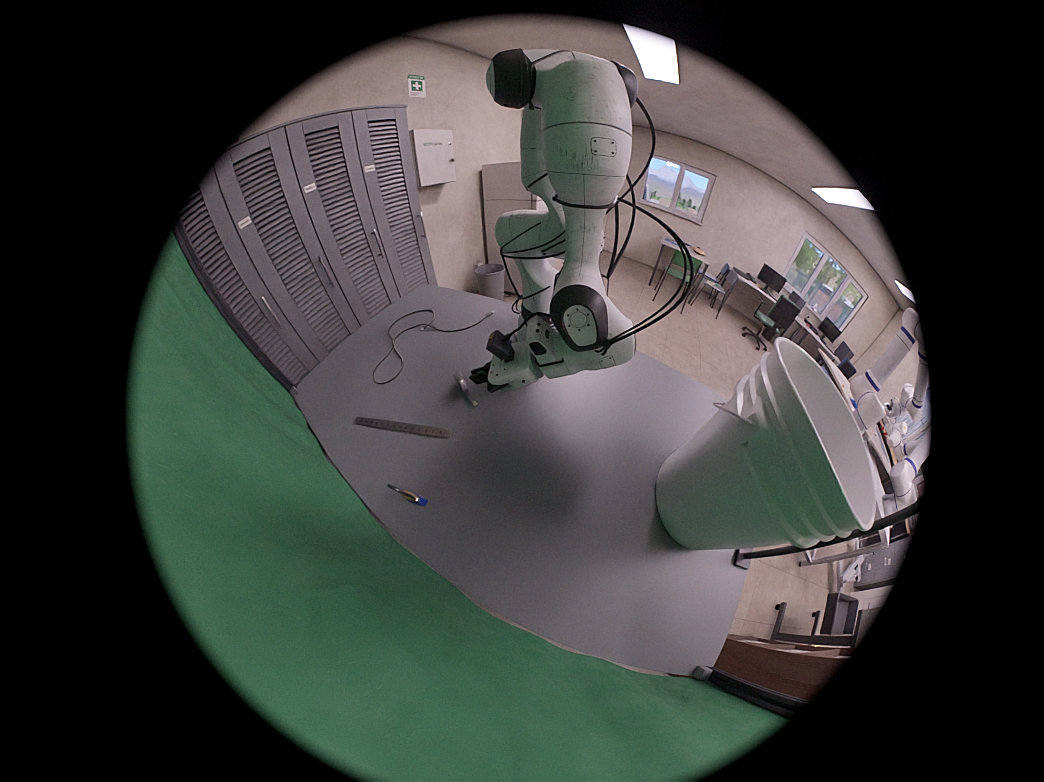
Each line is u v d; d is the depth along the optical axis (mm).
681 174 1686
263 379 344
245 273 275
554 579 341
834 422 150
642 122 1132
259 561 64
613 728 67
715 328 2296
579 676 176
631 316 2183
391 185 584
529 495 429
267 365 421
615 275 2850
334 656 52
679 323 2221
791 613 488
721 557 331
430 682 85
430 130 590
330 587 113
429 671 98
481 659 153
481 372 487
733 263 2302
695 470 299
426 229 1293
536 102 100
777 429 146
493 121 862
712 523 252
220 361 149
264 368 411
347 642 72
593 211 230
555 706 99
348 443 471
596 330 302
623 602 309
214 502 53
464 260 1848
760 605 643
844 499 57
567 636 277
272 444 213
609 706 106
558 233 343
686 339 2043
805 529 105
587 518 404
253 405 227
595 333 307
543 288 466
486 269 1964
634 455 477
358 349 673
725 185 1376
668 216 2419
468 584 330
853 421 108
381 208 632
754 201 1244
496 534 385
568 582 337
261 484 134
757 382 193
